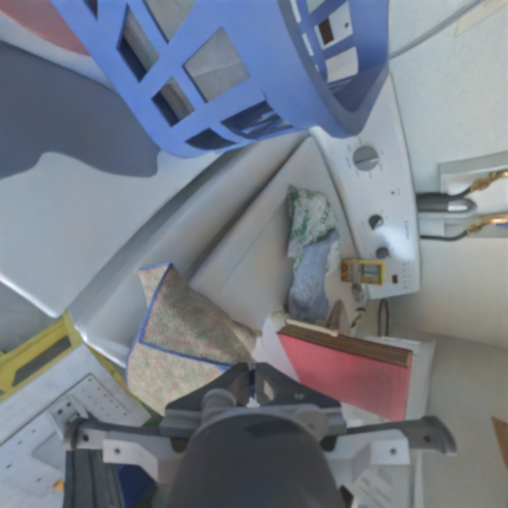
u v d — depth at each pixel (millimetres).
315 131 476
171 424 93
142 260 252
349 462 73
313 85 105
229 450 57
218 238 344
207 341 193
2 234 156
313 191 417
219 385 135
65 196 190
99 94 194
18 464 458
